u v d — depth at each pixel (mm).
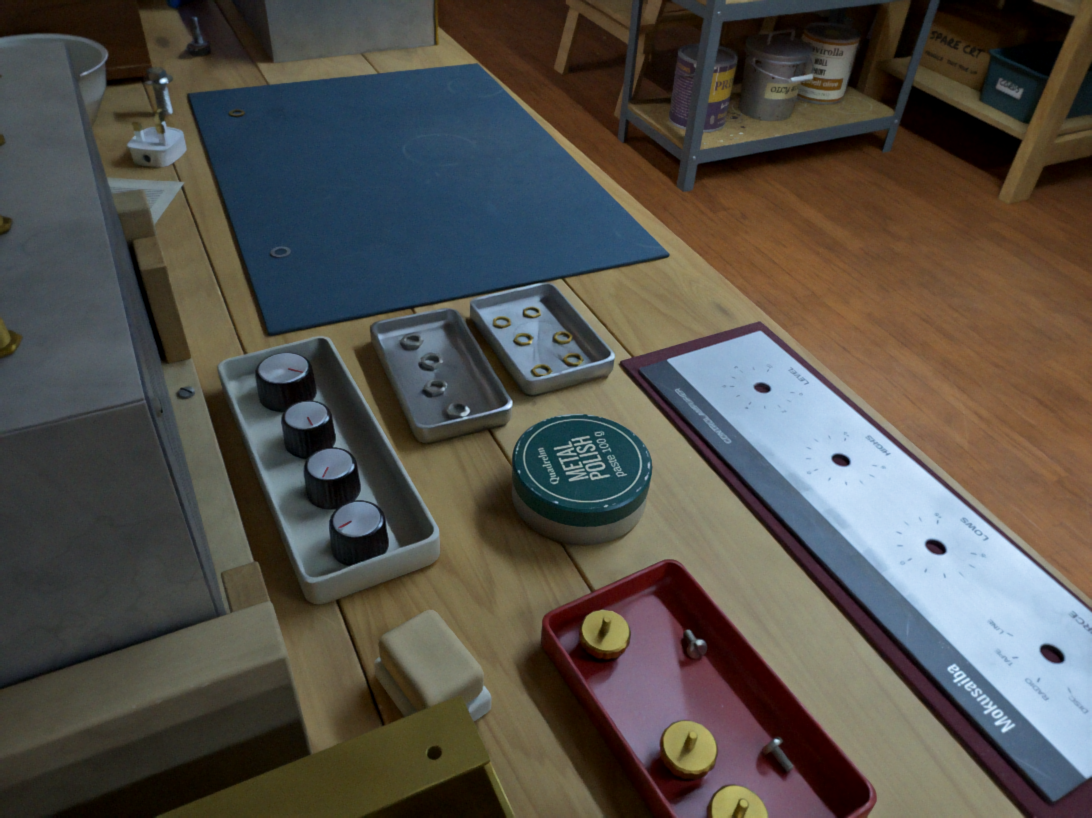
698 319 665
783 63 2456
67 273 302
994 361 1934
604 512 473
